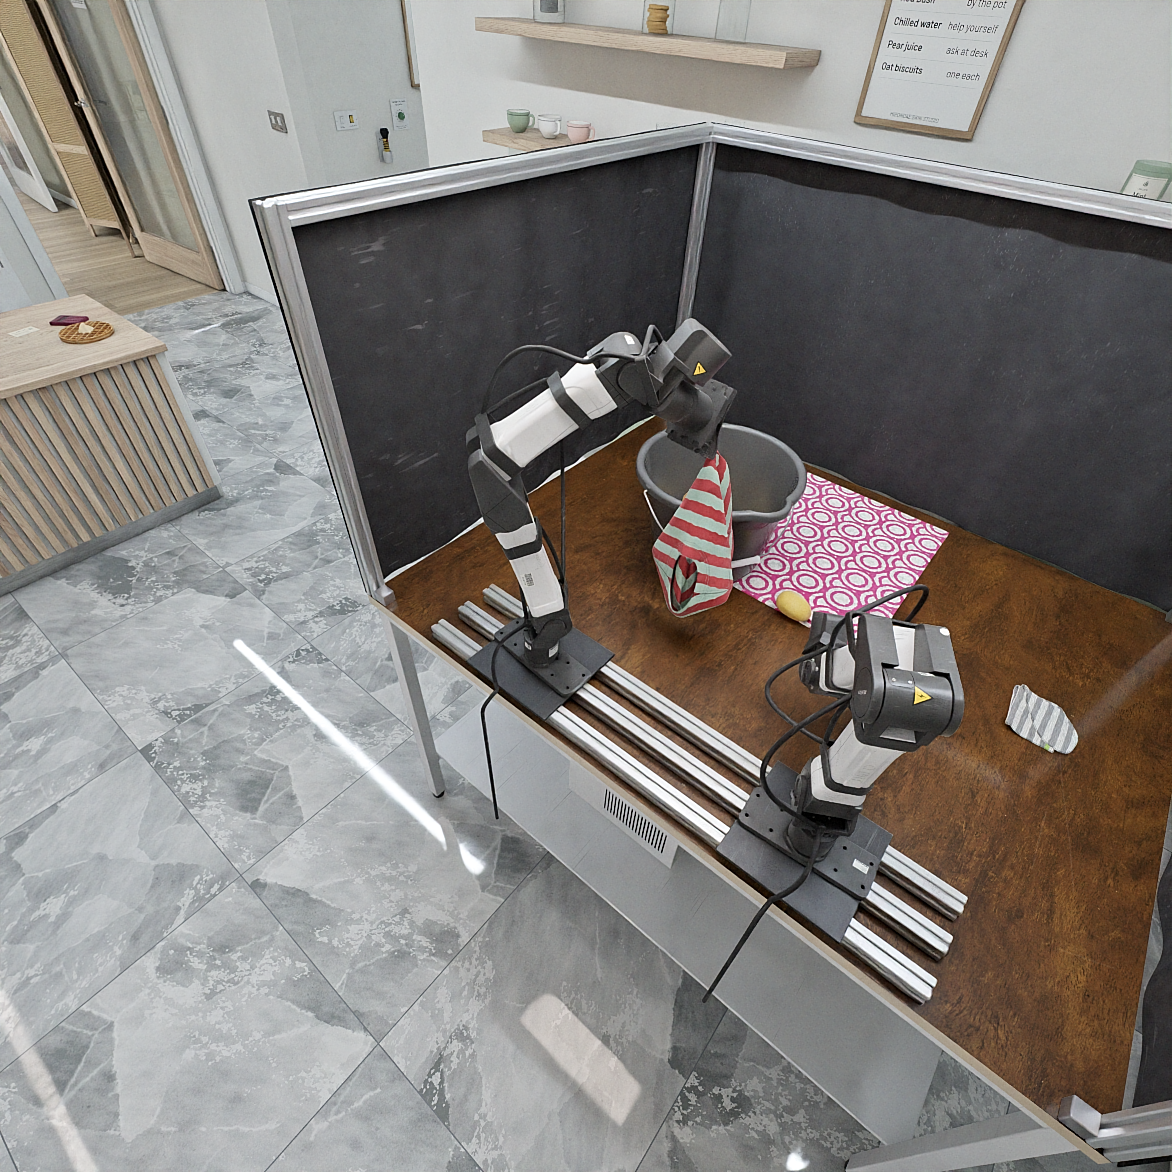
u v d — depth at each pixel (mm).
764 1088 1442
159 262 4958
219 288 4674
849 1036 1328
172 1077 1407
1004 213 1214
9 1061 1414
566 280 1350
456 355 1219
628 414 1816
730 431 1400
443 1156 1335
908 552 1492
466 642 1196
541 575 993
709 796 1019
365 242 964
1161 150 1494
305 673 2218
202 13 3395
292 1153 1327
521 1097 1410
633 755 1072
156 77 3801
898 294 1404
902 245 1349
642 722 1084
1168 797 1062
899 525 1566
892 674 651
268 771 1946
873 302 1443
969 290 1315
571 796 1687
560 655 1162
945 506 1587
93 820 1812
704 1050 1488
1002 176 1159
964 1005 828
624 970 1601
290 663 2247
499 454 815
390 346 1085
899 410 1528
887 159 1253
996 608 1374
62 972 1541
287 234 841
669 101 2132
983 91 1621
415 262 1050
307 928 1636
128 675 2178
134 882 1697
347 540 2738
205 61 3596
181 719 2063
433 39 2582
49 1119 1348
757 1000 1367
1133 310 1168
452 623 1269
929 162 1229
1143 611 1389
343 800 1890
